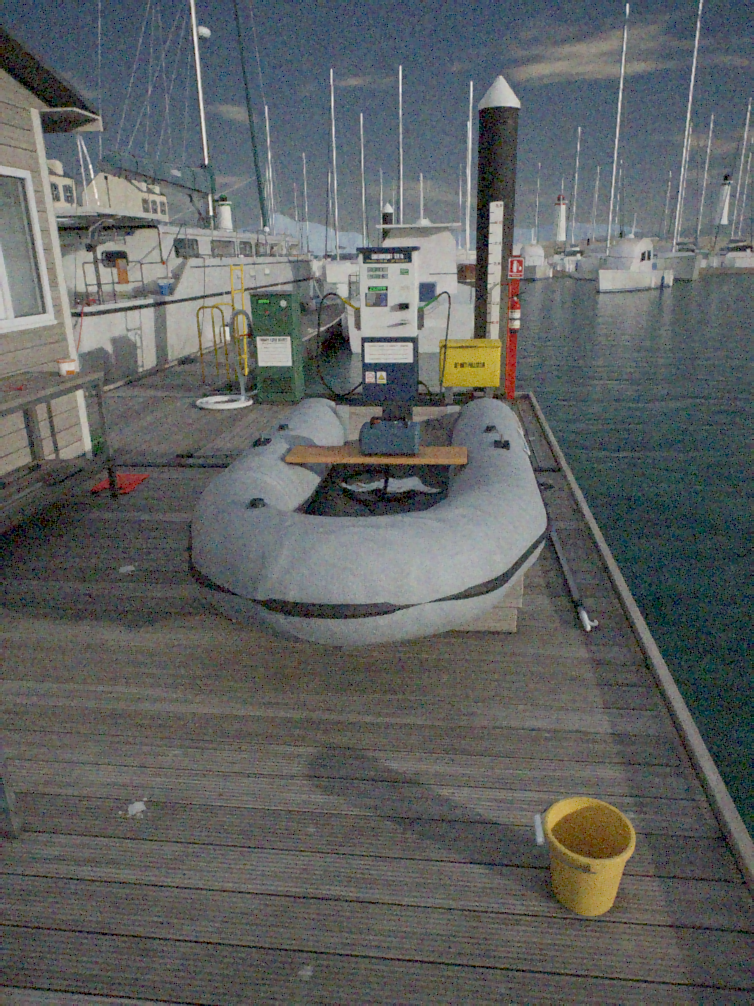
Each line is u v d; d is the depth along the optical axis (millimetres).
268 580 2090
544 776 2209
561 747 2335
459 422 4053
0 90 4481
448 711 2531
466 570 2174
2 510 3882
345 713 2531
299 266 20586
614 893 1740
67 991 1595
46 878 1878
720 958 1631
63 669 2838
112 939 1707
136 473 5420
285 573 2071
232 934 1712
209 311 13509
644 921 1725
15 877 1883
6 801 1968
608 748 2326
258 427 6806
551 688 2651
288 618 2090
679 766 2245
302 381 7984
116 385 9017
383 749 2347
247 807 2115
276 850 1952
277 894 1823
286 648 2958
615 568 3491
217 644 2999
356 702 2592
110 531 4273
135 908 1786
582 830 1855
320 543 2085
